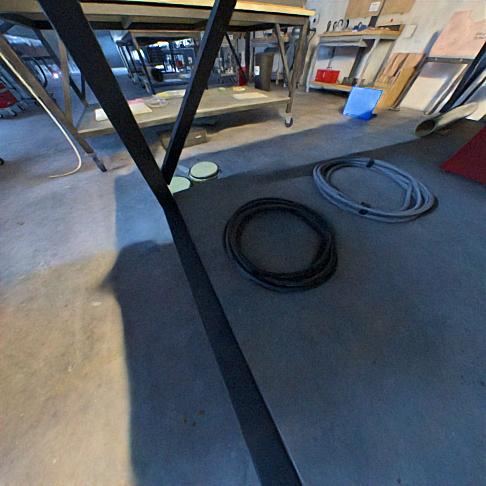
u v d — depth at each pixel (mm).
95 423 439
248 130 1966
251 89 2132
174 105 1571
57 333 582
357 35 2532
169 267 758
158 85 2660
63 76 925
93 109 1534
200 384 493
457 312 281
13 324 601
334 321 275
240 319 280
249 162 1422
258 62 3246
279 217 442
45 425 436
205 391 482
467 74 938
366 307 289
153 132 1967
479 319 273
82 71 239
